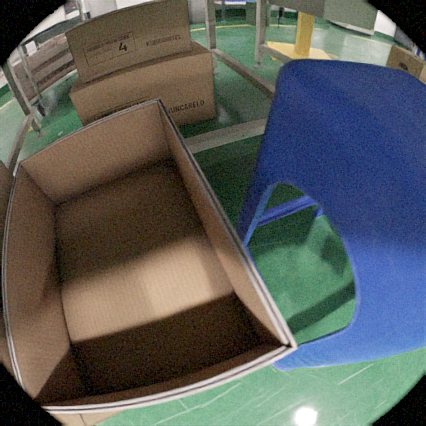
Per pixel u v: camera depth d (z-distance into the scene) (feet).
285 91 0.545
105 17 1.432
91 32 1.501
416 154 0.321
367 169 0.389
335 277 1.773
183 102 2.580
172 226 1.237
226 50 4.621
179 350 0.897
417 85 0.581
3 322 0.551
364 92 0.453
